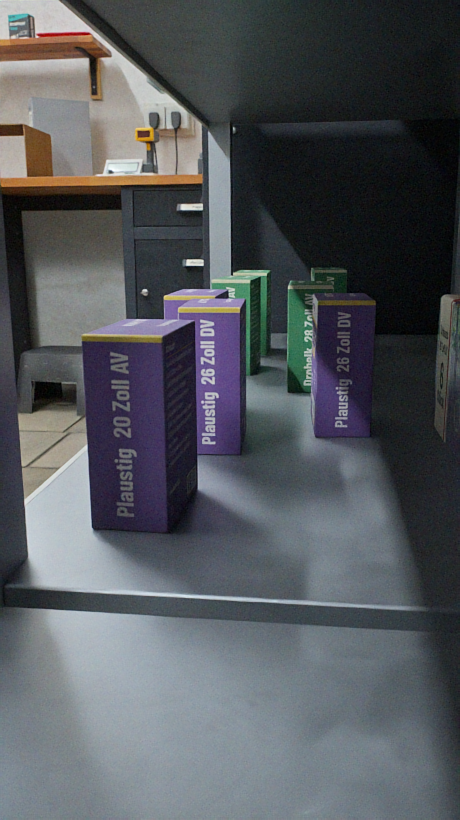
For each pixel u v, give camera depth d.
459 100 0.963
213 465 0.533
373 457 0.549
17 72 3.012
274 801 0.218
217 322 0.535
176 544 0.399
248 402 0.730
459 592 0.343
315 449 0.571
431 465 0.530
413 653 0.294
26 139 2.486
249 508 0.450
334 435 0.603
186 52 0.696
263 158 1.219
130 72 2.959
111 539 0.406
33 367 2.729
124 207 2.447
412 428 0.629
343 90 0.889
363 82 0.842
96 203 3.024
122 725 0.252
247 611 0.341
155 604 0.346
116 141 3.030
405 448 0.572
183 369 0.434
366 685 0.274
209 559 0.380
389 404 0.717
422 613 0.330
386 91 0.897
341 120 1.128
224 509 0.449
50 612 0.328
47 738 0.246
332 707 0.261
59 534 0.413
